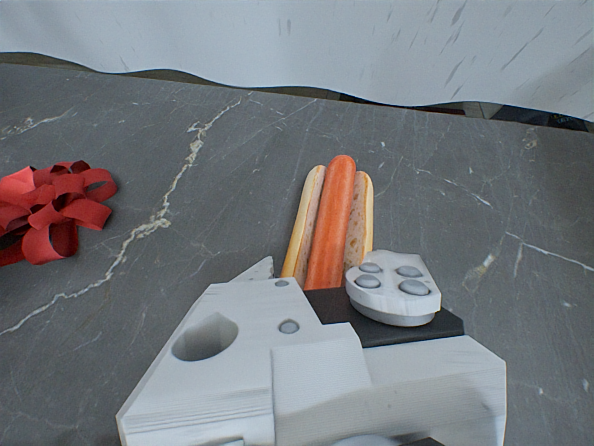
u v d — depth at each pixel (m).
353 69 0.189
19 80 0.219
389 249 0.142
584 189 0.163
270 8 0.158
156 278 0.133
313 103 0.204
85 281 0.132
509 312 0.125
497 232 0.147
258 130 0.188
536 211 0.154
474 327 0.122
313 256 0.108
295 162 0.173
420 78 0.178
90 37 0.194
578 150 0.180
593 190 0.162
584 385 0.110
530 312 0.125
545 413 0.105
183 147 0.180
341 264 0.105
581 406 0.106
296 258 0.108
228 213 0.153
